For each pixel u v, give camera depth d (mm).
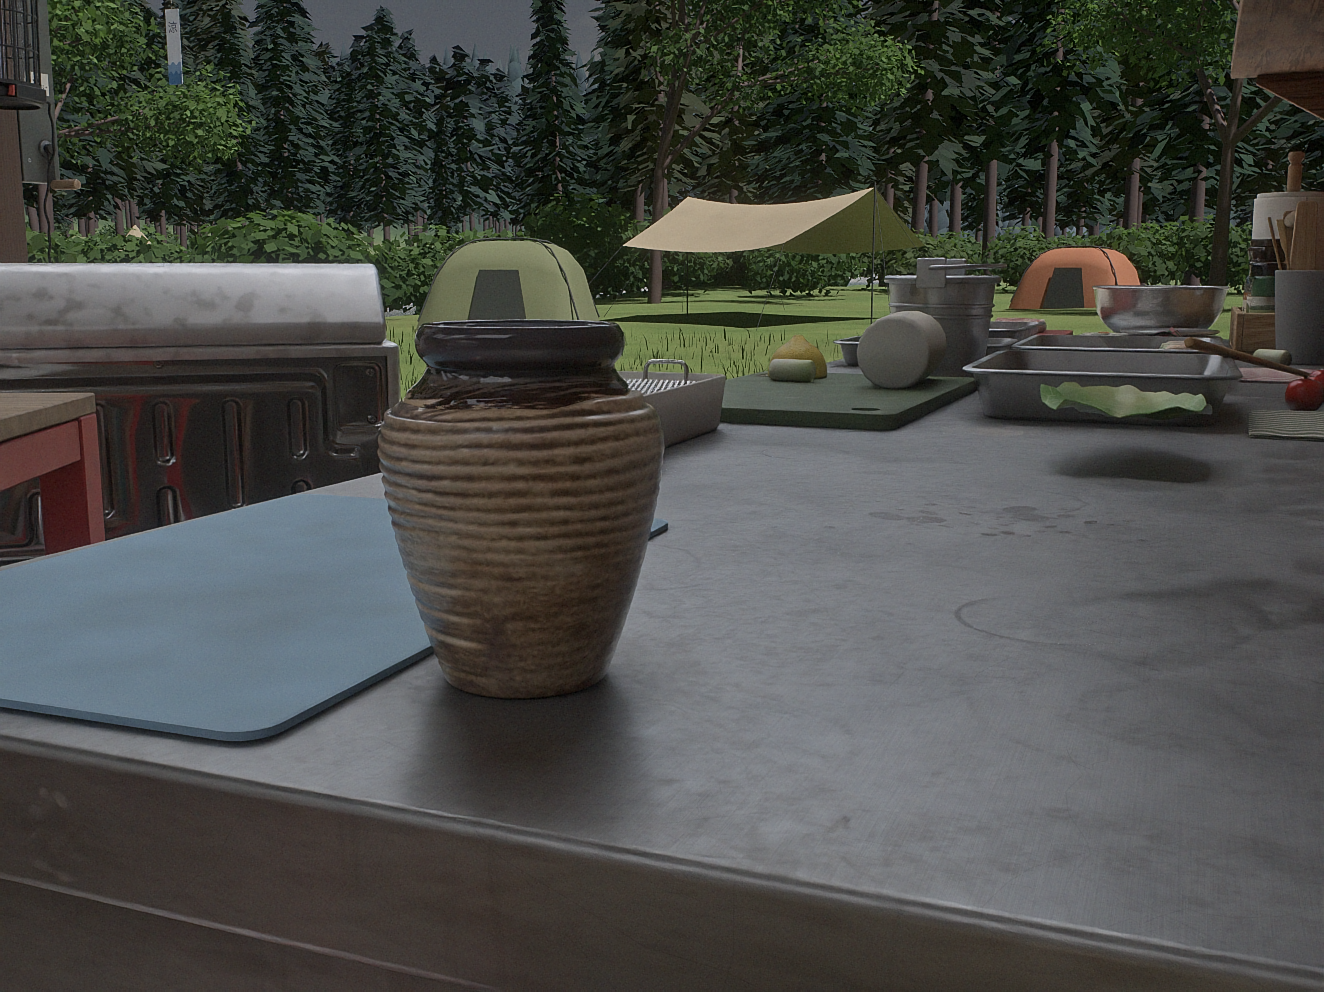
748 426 977
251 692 353
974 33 48305
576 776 302
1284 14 1612
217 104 31578
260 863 300
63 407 963
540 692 355
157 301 1470
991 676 377
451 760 312
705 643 410
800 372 1215
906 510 637
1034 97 47811
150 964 344
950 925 240
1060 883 250
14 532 1443
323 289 1537
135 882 316
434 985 309
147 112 31271
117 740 325
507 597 340
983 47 49913
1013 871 255
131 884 317
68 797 320
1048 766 309
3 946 365
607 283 37776
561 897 270
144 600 450
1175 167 47494
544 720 340
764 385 1186
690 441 891
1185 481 725
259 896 302
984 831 273
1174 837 270
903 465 783
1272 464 789
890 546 554
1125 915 237
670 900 261
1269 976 220
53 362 1424
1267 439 905
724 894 256
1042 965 234
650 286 32642
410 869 284
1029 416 1013
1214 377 947
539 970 275
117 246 24138
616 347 352
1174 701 355
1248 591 477
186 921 313
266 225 23330
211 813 303
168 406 1478
